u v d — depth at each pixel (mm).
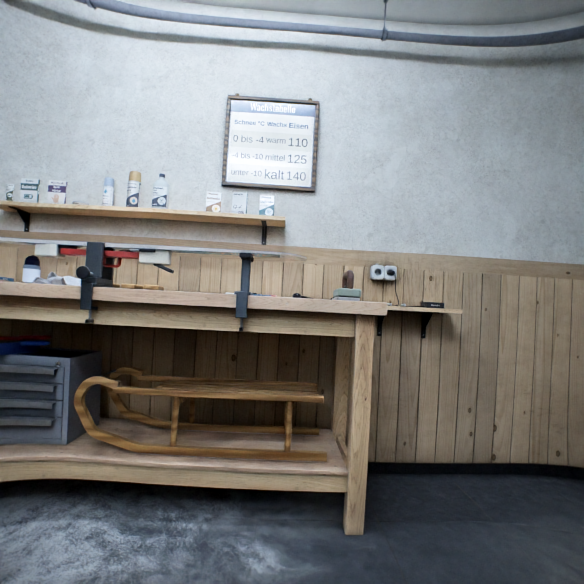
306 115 2097
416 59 2147
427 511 1653
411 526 1526
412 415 2083
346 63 2129
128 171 2060
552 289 2138
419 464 2068
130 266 2045
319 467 1498
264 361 2059
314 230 2092
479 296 2119
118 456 1476
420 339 2099
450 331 2106
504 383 2110
